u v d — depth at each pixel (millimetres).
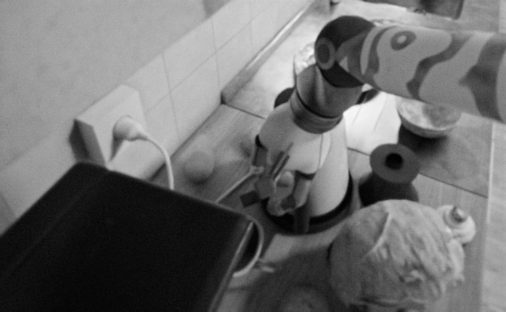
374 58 336
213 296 312
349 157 838
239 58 1001
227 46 933
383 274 520
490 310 1406
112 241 339
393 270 519
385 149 746
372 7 1411
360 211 609
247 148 828
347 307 597
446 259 531
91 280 312
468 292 620
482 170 819
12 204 521
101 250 332
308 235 690
